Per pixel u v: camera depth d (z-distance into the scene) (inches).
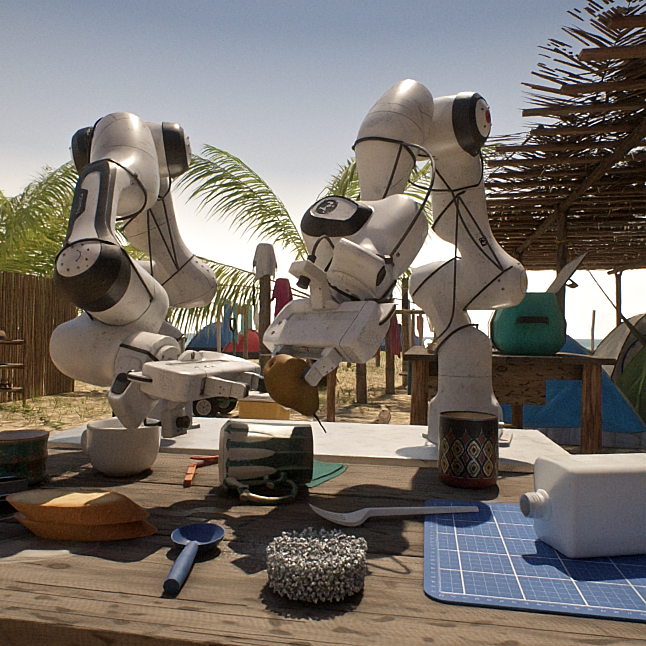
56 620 17.26
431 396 92.25
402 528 25.99
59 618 17.38
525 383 89.66
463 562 21.88
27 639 17.19
